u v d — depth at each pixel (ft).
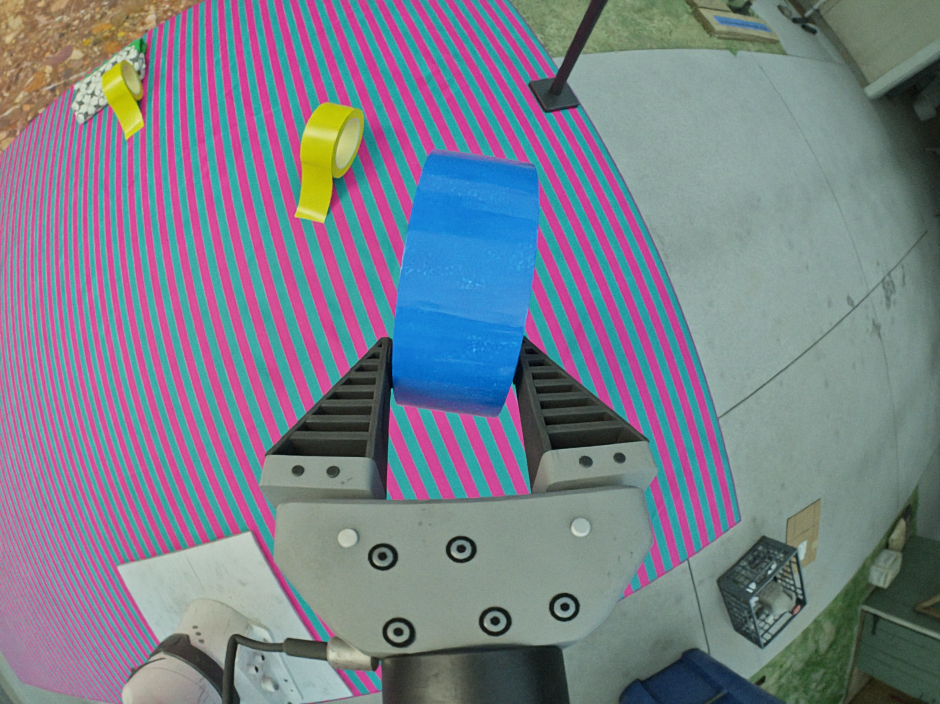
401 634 0.277
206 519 1.490
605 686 4.111
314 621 1.503
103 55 1.527
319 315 1.633
